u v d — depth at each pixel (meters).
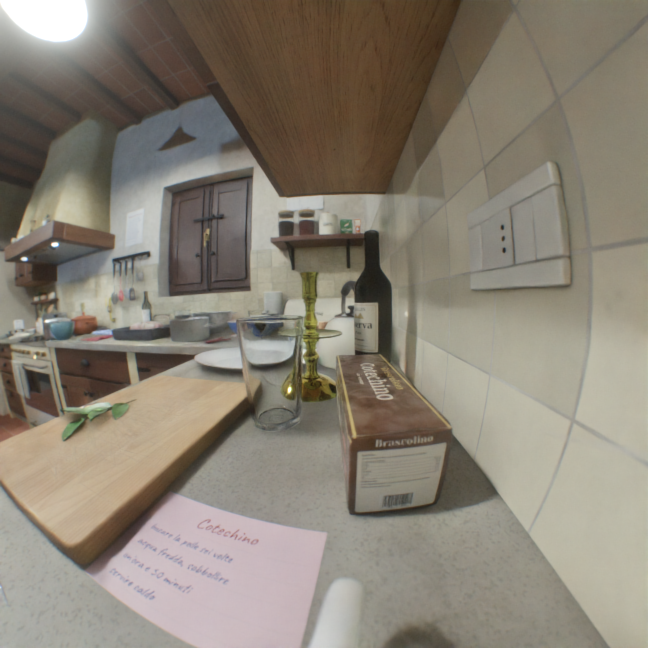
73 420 0.215
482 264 0.191
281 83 0.243
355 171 0.524
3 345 1.136
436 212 0.303
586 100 0.055
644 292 0.054
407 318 0.499
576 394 0.095
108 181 1.459
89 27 0.452
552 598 0.056
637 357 0.058
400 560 0.112
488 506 0.144
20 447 0.131
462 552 0.109
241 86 0.238
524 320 0.147
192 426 0.255
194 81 1.188
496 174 0.156
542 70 0.072
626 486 0.051
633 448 0.053
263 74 0.222
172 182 1.460
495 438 0.174
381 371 0.295
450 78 0.178
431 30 0.145
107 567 0.078
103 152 1.341
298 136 0.380
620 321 0.068
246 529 0.140
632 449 0.053
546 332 0.124
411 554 0.116
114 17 0.471
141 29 0.618
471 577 0.089
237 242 1.578
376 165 0.491
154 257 1.537
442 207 0.281
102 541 0.090
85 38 0.501
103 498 0.118
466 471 0.193
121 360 0.998
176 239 1.596
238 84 0.233
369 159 0.466
